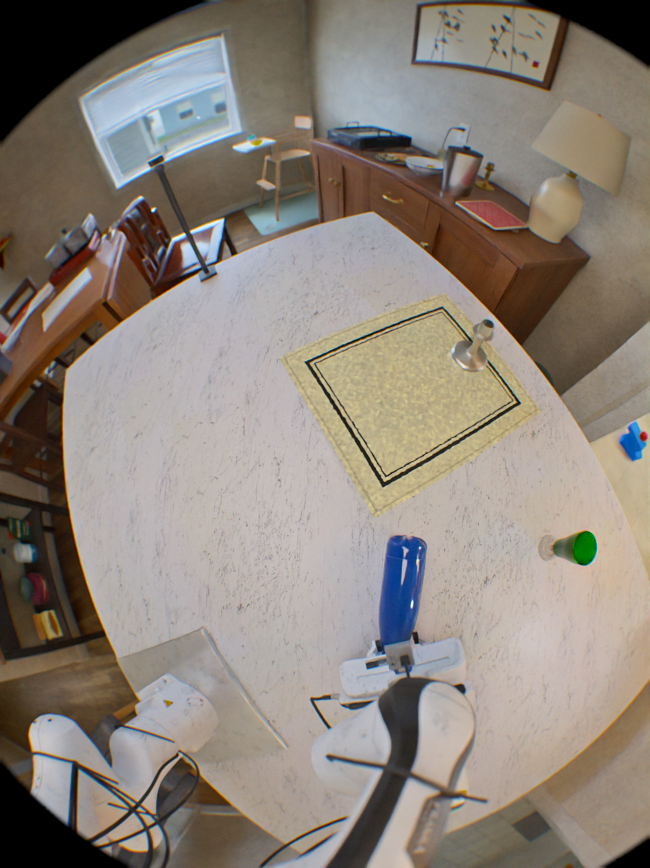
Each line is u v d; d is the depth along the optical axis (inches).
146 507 19.52
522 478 21.12
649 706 15.63
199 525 19.39
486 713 15.28
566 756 12.30
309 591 18.40
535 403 22.99
